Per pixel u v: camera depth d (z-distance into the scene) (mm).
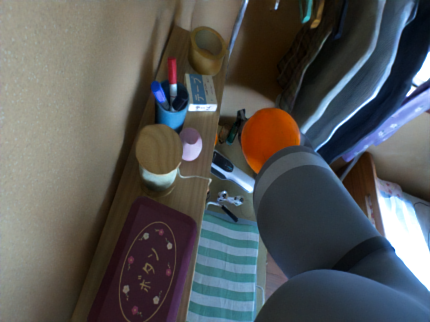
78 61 201
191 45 568
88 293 352
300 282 163
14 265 180
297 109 991
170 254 364
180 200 455
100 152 306
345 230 242
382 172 1910
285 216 270
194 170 490
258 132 439
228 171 886
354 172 1724
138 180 437
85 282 356
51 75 169
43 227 207
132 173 445
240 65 1383
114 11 249
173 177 420
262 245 877
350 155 1245
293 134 448
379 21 671
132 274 337
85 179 276
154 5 404
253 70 1393
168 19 560
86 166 270
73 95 205
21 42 137
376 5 680
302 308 142
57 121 190
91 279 360
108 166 355
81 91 218
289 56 1065
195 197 468
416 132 1530
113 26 255
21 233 178
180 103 398
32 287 214
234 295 767
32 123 161
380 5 680
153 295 335
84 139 248
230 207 895
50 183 201
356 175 1698
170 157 384
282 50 1262
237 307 755
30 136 162
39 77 158
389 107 752
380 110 802
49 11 153
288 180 286
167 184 420
